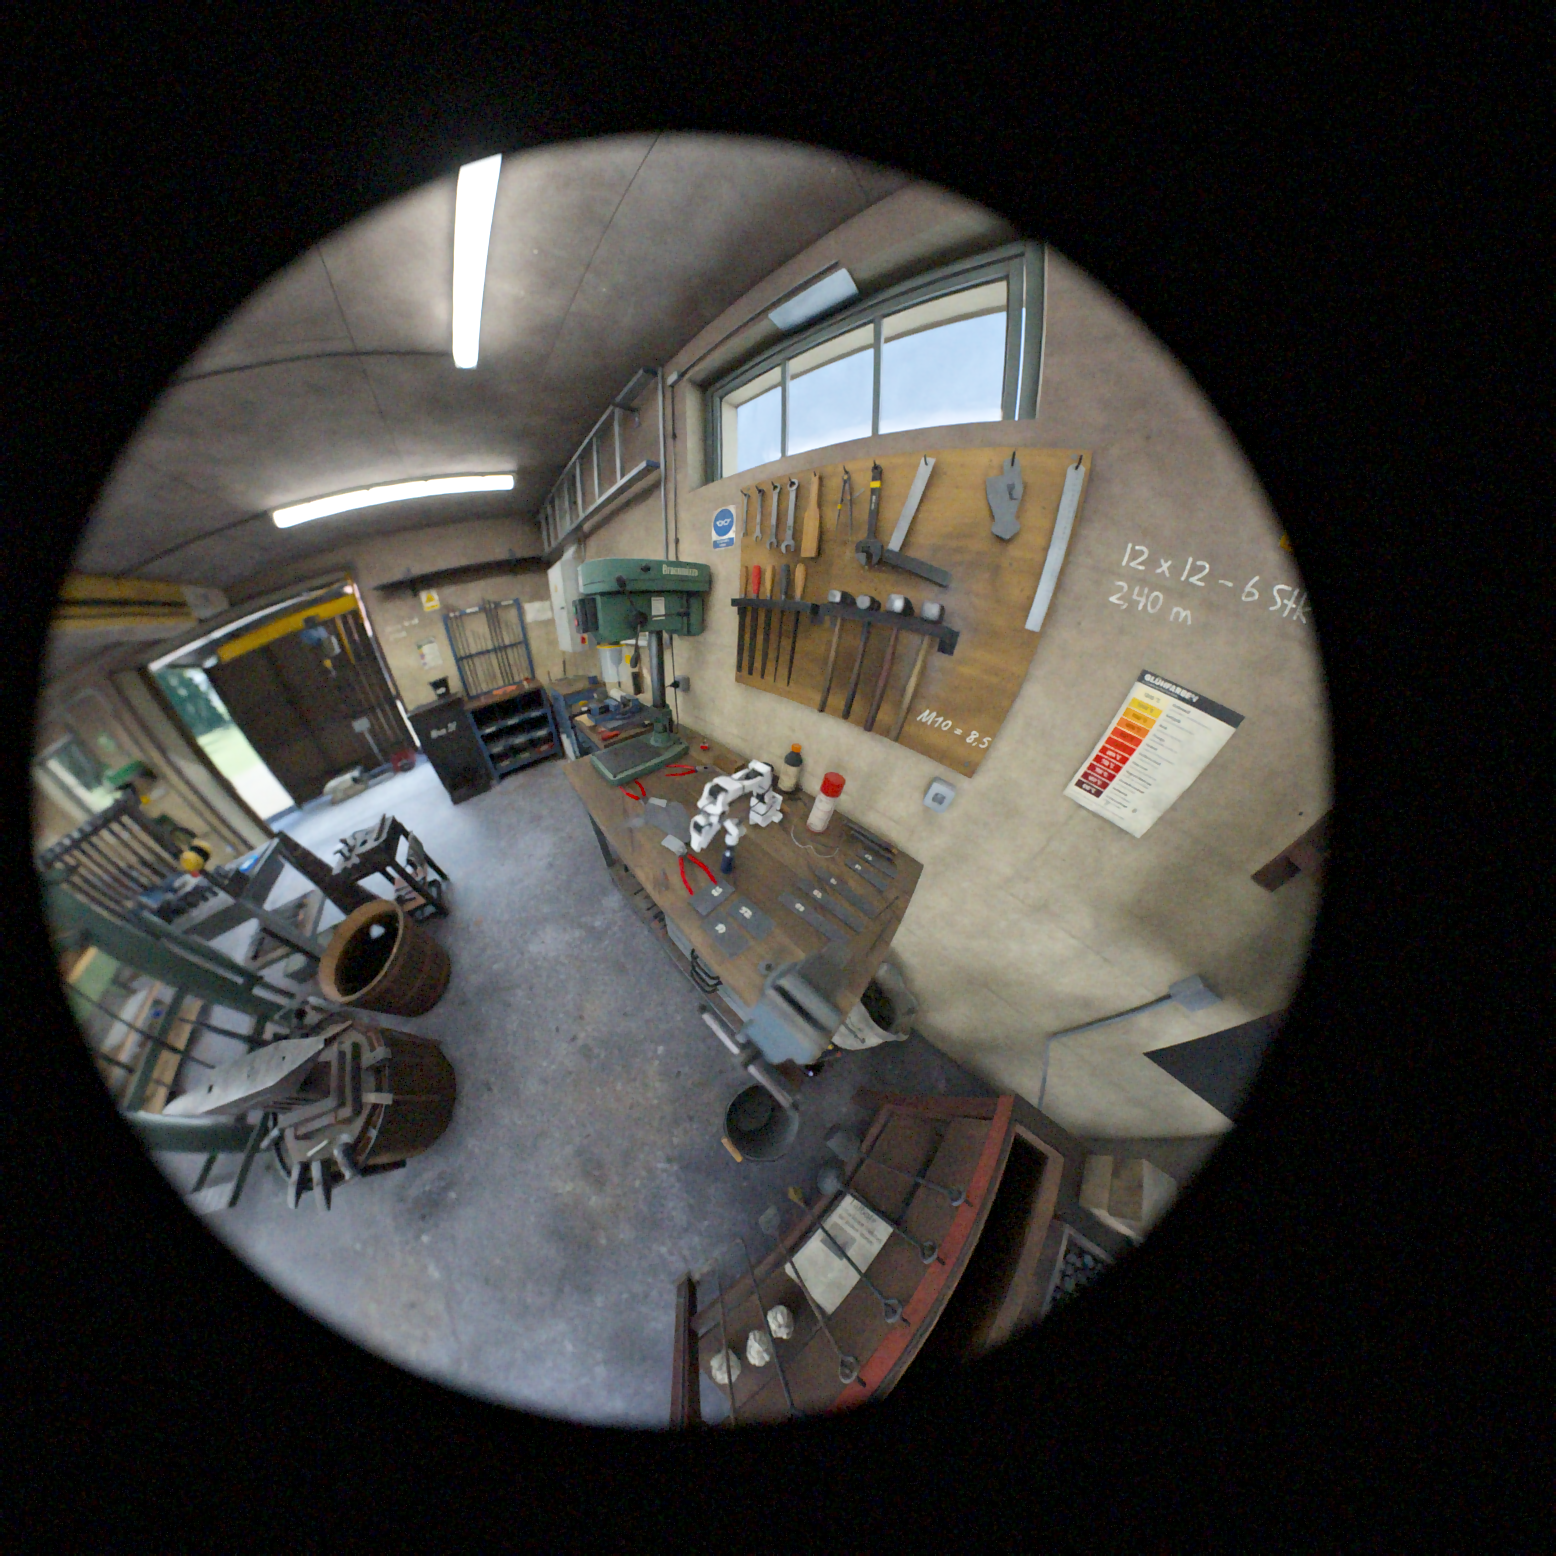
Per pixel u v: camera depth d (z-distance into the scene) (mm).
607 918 1418
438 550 1481
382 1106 304
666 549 964
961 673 413
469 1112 536
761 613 781
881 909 549
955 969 592
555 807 2213
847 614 495
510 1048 801
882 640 533
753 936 537
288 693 1543
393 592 1412
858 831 761
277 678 1389
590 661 2206
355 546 1011
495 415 536
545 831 1979
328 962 598
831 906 572
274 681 1386
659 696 1037
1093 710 214
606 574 636
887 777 677
